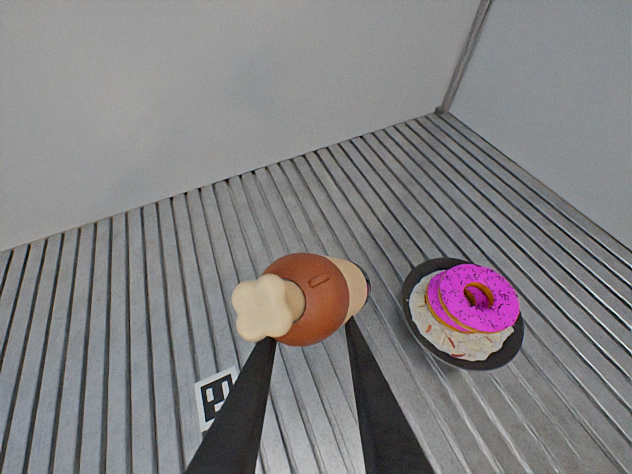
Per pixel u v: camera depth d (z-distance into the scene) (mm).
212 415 401
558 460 350
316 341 125
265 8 448
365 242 557
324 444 374
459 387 402
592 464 346
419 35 593
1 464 389
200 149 599
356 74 606
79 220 619
